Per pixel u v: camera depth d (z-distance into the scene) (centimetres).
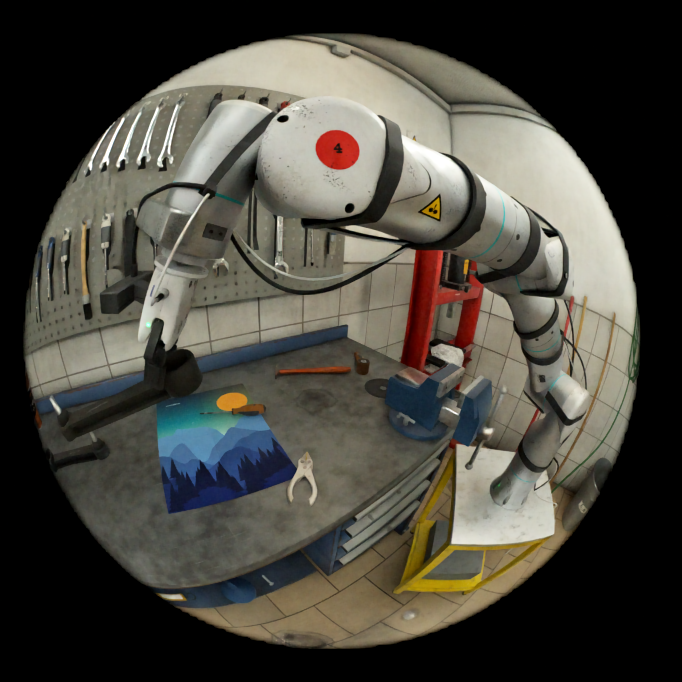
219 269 79.5
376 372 94.8
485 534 47.5
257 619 53.8
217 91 49.3
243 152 20.6
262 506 41.8
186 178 20.4
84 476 32.3
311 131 12.7
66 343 50.4
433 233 21.5
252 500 42.8
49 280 38.1
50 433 35.4
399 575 84.0
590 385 97.9
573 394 40.2
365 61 72.6
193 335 82.8
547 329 38.2
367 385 85.9
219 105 17.8
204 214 22.7
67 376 52.4
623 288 64.1
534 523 44.4
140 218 22.1
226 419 64.7
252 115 18.8
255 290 92.8
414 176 16.3
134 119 34.9
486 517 53.1
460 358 127.9
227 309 88.2
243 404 71.7
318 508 42.7
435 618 50.1
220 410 67.9
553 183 89.7
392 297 144.4
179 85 37.7
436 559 52.3
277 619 56.6
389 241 26.2
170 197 21.4
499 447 159.2
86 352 57.1
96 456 39.4
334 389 83.0
